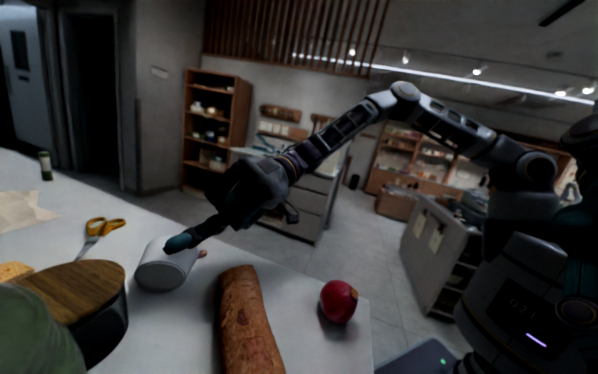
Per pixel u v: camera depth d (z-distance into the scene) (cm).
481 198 155.4
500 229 56.9
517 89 319.3
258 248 194.3
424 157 509.8
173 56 230.0
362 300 42.7
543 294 44.7
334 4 233.8
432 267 161.3
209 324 30.5
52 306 19.2
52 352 11.2
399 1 204.8
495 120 450.4
